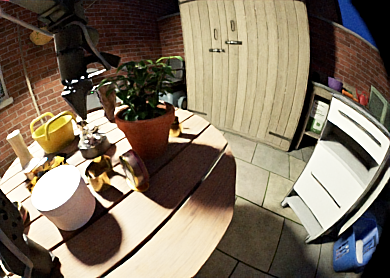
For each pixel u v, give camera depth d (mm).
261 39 834
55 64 1288
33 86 1191
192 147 308
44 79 1264
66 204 144
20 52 842
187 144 326
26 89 1136
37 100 1292
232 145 1434
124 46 1867
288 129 1059
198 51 1406
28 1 72
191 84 1736
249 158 1216
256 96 1204
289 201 624
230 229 712
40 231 158
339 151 275
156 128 232
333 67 500
